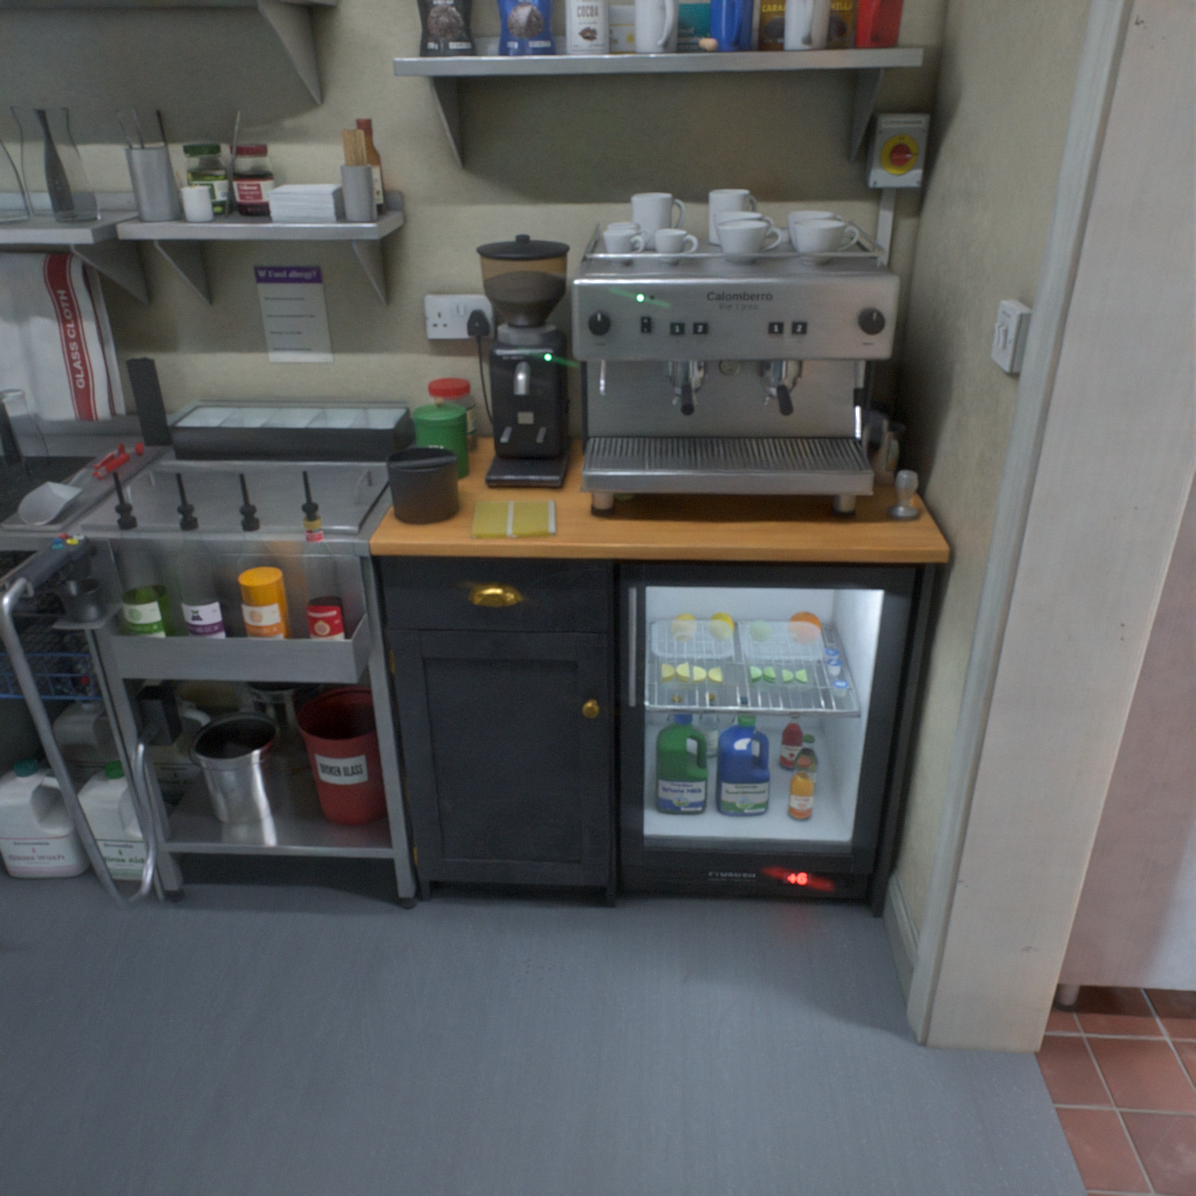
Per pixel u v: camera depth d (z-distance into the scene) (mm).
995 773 1675
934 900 1860
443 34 1915
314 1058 1977
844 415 1998
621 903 2323
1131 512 1456
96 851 1958
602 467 1998
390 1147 1813
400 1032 2025
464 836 2228
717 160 2100
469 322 2220
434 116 2097
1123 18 1191
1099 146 1251
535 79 2054
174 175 2183
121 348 2365
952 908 1813
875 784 2120
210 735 2358
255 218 2086
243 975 2160
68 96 2127
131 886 2402
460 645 1996
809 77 2021
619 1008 2067
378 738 2105
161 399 2333
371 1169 1778
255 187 2076
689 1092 1898
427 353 2322
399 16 2019
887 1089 1899
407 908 2315
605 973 2146
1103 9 1218
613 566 1939
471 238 2201
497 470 2115
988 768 1672
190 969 2177
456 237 2202
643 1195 1730
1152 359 1358
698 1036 2005
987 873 1772
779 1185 1742
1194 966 1926
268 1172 1778
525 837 2218
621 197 2144
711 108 2057
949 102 1923
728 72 2026
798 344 1785
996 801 1701
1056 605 1530
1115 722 1616
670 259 1823
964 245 1805
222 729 2379
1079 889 1781
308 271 2254
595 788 2135
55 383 2252
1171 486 1435
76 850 2409
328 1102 1893
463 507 2018
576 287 1766
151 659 1903
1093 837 1728
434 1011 2068
